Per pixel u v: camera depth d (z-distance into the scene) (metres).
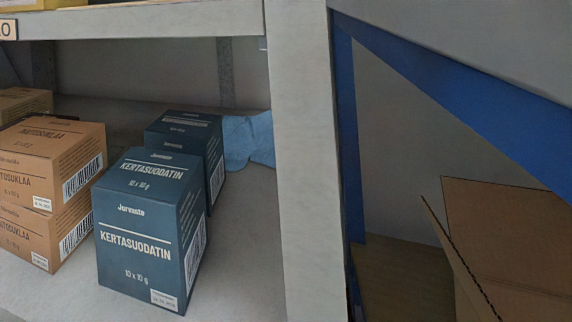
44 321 0.241
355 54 0.586
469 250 0.312
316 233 0.146
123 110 0.712
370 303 0.425
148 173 0.283
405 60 0.186
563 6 0.050
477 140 0.516
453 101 0.131
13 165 0.305
